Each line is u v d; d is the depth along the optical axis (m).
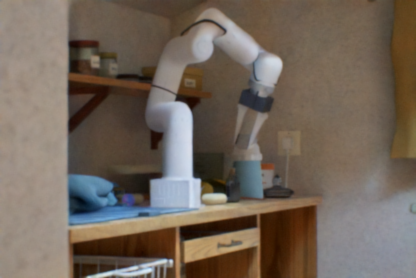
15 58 0.690
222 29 2.760
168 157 2.697
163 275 2.437
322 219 3.471
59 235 0.739
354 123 3.429
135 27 3.457
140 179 3.478
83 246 2.528
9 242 0.680
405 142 3.243
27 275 0.700
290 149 3.511
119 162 3.340
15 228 0.687
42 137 0.720
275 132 3.543
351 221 3.430
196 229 3.016
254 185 3.202
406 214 3.354
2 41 0.676
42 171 0.719
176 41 2.793
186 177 2.697
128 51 3.408
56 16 0.739
